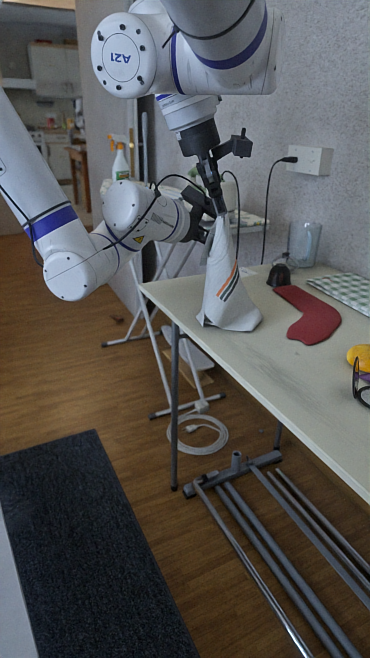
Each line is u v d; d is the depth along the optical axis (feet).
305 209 4.506
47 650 3.319
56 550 4.079
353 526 4.402
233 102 5.279
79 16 8.791
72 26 22.386
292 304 3.414
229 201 4.258
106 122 8.151
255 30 1.530
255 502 4.651
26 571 3.887
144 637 3.415
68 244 2.480
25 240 13.948
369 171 3.711
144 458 5.213
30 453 5.231
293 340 2.862
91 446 5.362
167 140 7.115
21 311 8.981
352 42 3.618
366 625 3.543
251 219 4.559
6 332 8.114
